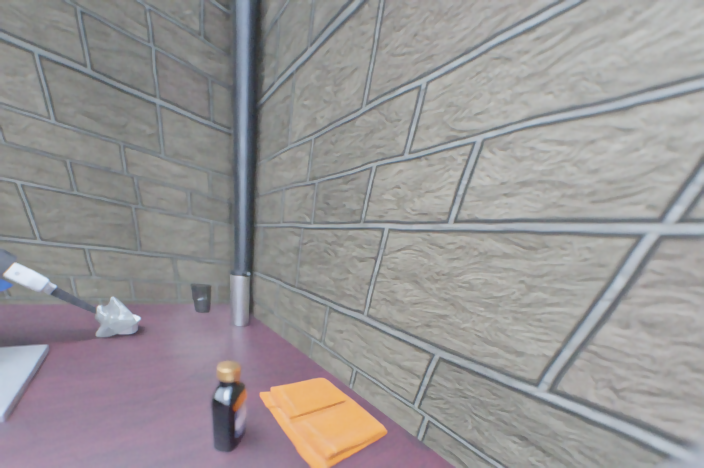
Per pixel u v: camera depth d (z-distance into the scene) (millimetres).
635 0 292
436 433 590
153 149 1338
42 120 1098
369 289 711
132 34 1133
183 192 1493
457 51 451
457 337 519
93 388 437
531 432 432
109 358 540
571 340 375
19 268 469
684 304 291
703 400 289
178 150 1396
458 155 472
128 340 636
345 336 830
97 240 1372
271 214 1179
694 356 290
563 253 370
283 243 1116
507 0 386
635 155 306
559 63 349
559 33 346
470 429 521
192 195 1524
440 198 511
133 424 374
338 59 696
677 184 285
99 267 1427
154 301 1663
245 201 1242
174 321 821
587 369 365
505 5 389
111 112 1199
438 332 552
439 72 481
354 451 385
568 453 395
